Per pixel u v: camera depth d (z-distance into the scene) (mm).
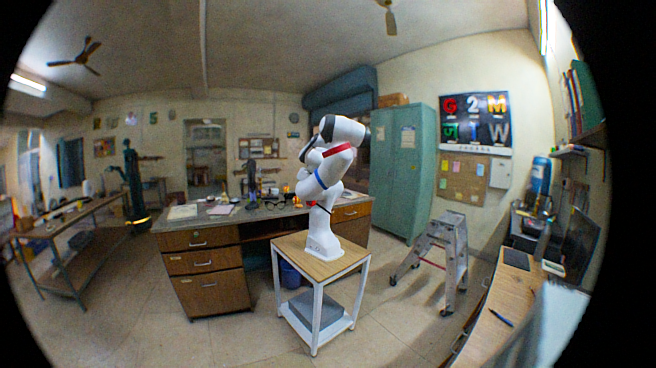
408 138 2033
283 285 1539
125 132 2932
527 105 785
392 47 2098
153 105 3181
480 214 1542
